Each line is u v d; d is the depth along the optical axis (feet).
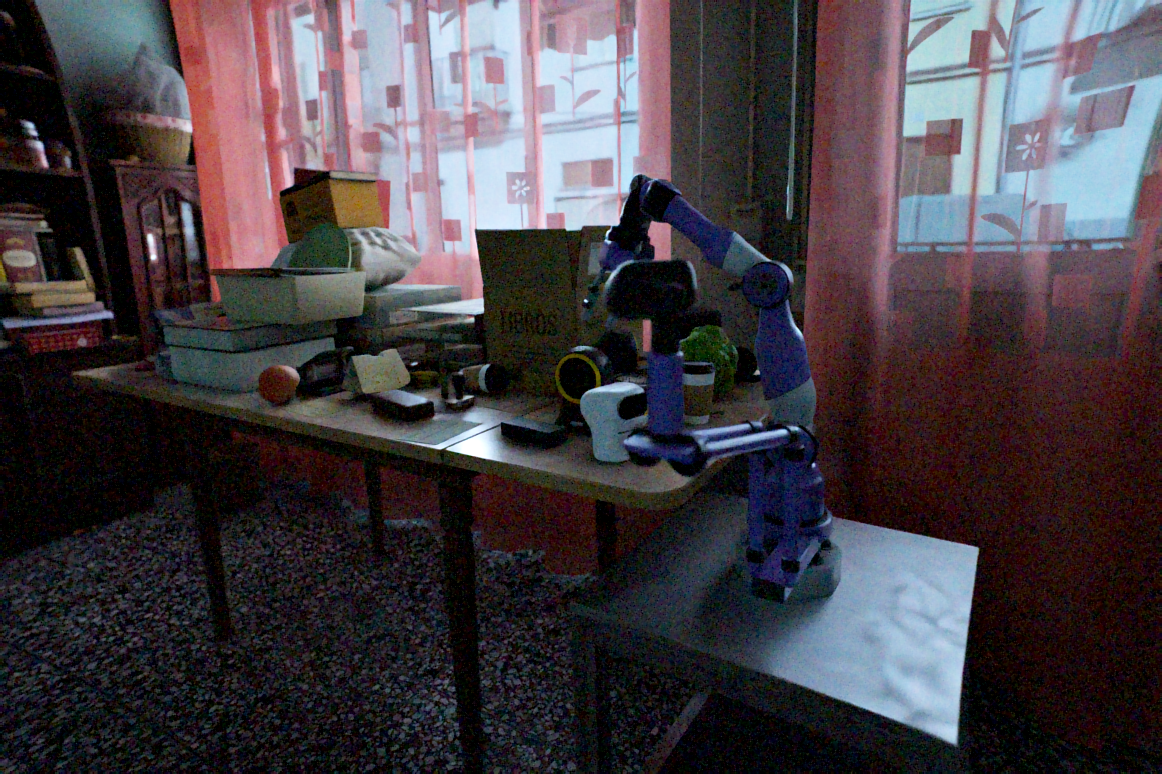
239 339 4.809
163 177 9.257
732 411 3.905
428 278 7.023
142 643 5.861
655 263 1.930
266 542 7.749
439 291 6.231
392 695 5.077
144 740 4.779
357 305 5.369
